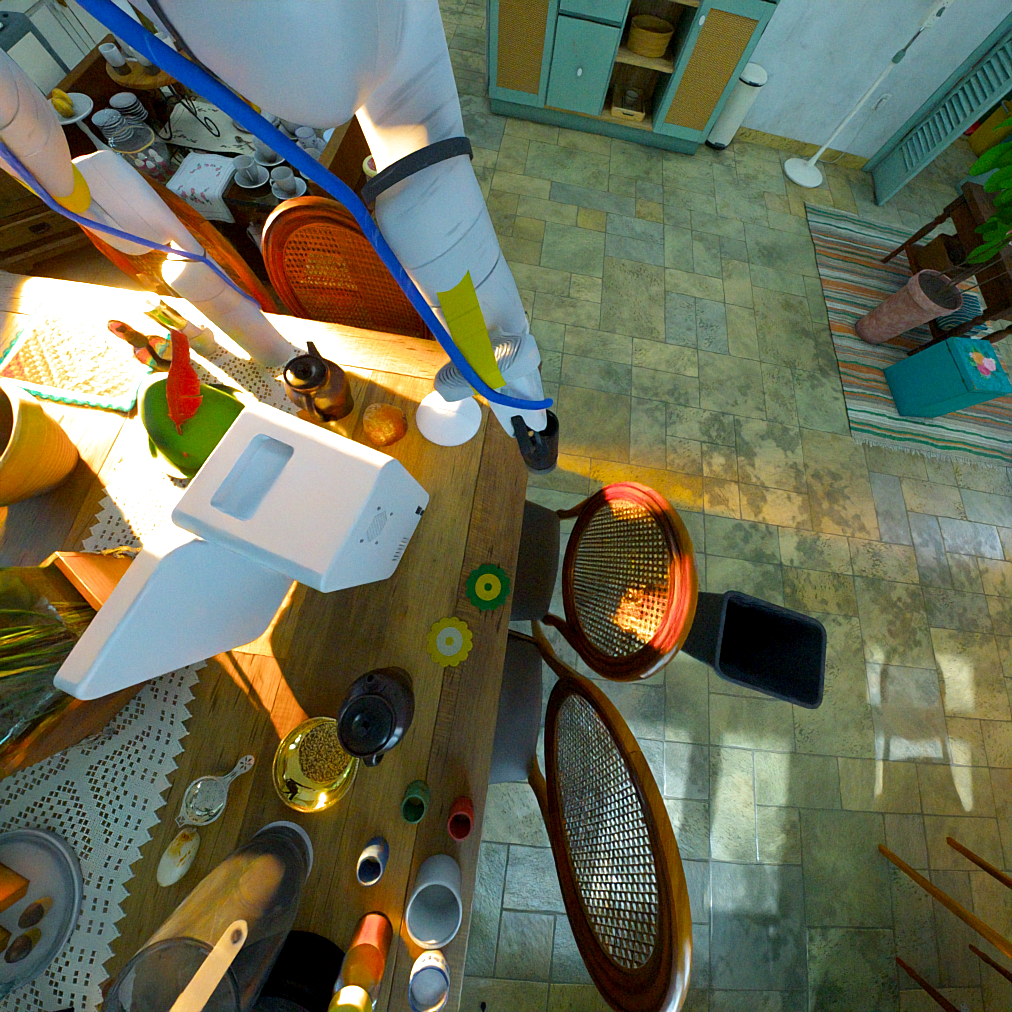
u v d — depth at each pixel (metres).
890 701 1.306
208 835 0.430
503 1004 0.951
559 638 1.267
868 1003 1.016
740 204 2.097
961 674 1.363
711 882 1.086
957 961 1.066
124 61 0.929
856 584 1.436
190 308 0.654
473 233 0.156
